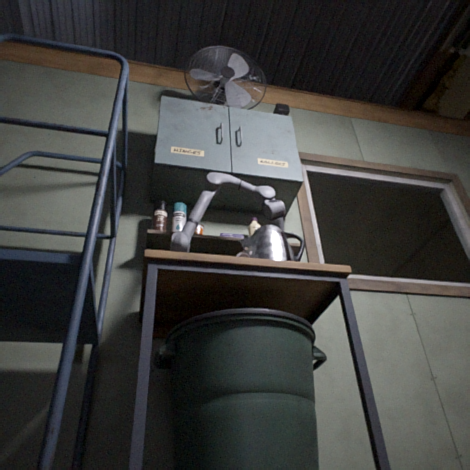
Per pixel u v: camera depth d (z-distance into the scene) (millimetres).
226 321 1221
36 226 1821
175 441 1181
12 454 1321
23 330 1358
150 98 2510
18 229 1695
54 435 807
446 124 3111
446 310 2068
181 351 1261
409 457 1600
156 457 1407
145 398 1057
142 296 1491
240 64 2451
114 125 1346
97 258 1797
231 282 1443
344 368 1757
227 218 2095
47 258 1047
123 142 1868
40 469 768
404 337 1917
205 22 4463
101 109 2355
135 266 1816
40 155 1955
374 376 1767
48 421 818
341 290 1399
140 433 1008
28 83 2344
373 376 1766
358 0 4107
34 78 2379
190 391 1174
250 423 1078
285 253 1515
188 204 2069
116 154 2179
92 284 1150
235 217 2110
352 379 1736
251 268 1365
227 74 2313
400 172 2625
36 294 1169
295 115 2746
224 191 2005
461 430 1714
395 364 1824
